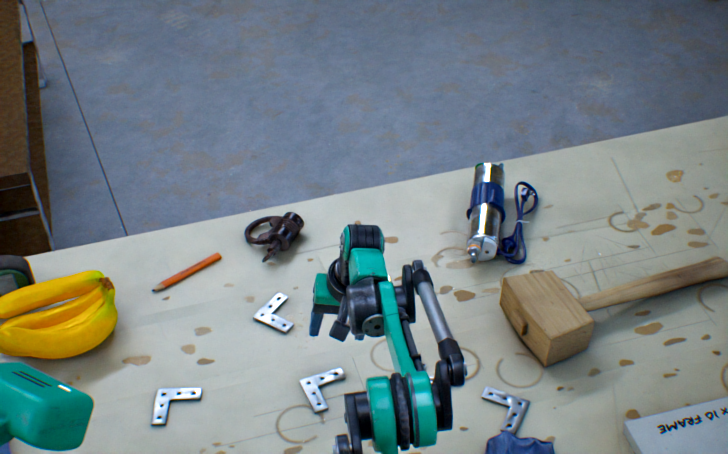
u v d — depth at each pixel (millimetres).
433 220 1613
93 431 1312
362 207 1645
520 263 1523
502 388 1342
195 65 3664
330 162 3183
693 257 1525
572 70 3546
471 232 1520
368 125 3332
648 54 3610
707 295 1462
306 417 1317
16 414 765
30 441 761
